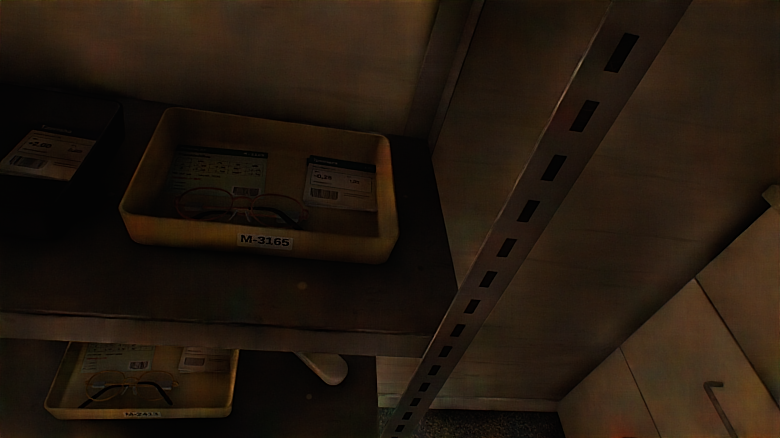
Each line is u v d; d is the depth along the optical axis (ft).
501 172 2.388
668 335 3.144
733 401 2.648
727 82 2.085
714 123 2.243
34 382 2.337
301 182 1.761
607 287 3.174
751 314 2.598
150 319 1.284
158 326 1.301
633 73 0.813
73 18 1.738
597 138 0.910
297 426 2.441
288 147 1.847
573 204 2.584
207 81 1.945
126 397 2.361
